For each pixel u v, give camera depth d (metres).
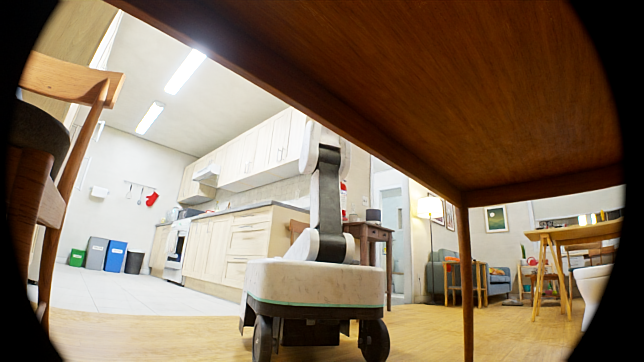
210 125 4.305
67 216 3.829
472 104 0.587
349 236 1.089
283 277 0.897
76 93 0.575
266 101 3.579
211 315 1.731
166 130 4.563
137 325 1.194
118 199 4.436
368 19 0.410
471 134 0.709
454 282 3.626
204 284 2.962
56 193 0.354
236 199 4.104
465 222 1.113
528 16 0.360
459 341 1.406
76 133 1.824
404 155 0.806
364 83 0.556
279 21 0.426
